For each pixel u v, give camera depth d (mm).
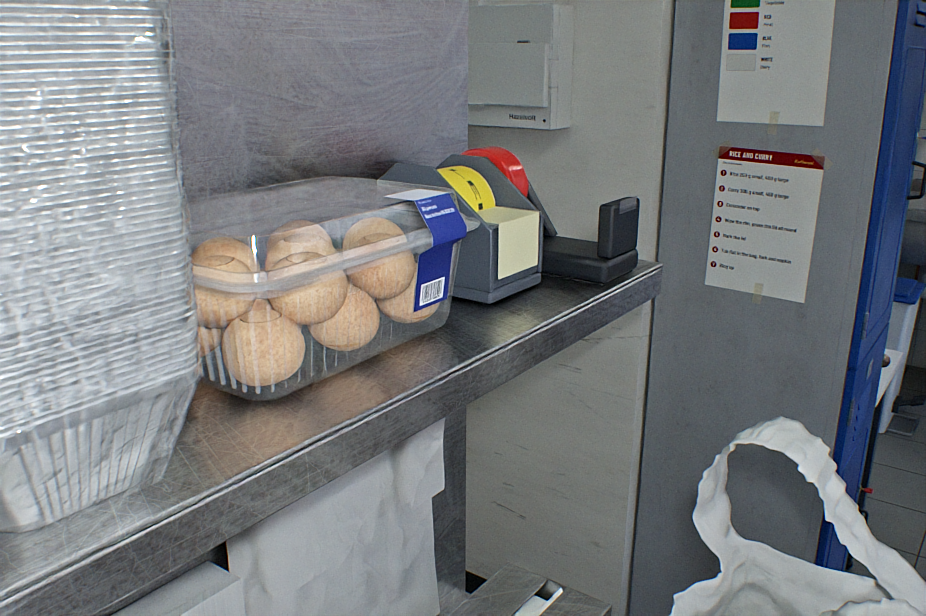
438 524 922
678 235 1770
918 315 4079
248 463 379
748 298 1711
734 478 1828
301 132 652
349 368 493
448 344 534
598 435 1971
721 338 1768
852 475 1874
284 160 643
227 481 364
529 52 1707
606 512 2011
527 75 1724
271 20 607
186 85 559
